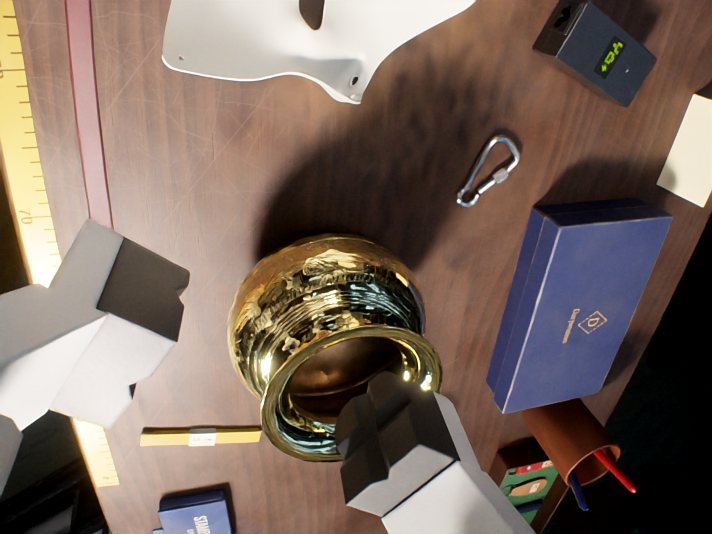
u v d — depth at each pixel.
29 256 0.342
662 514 3.662
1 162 0.305
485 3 0.334
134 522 0.529
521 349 0.474
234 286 0.402
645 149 0.441
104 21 0.280
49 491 1.605
